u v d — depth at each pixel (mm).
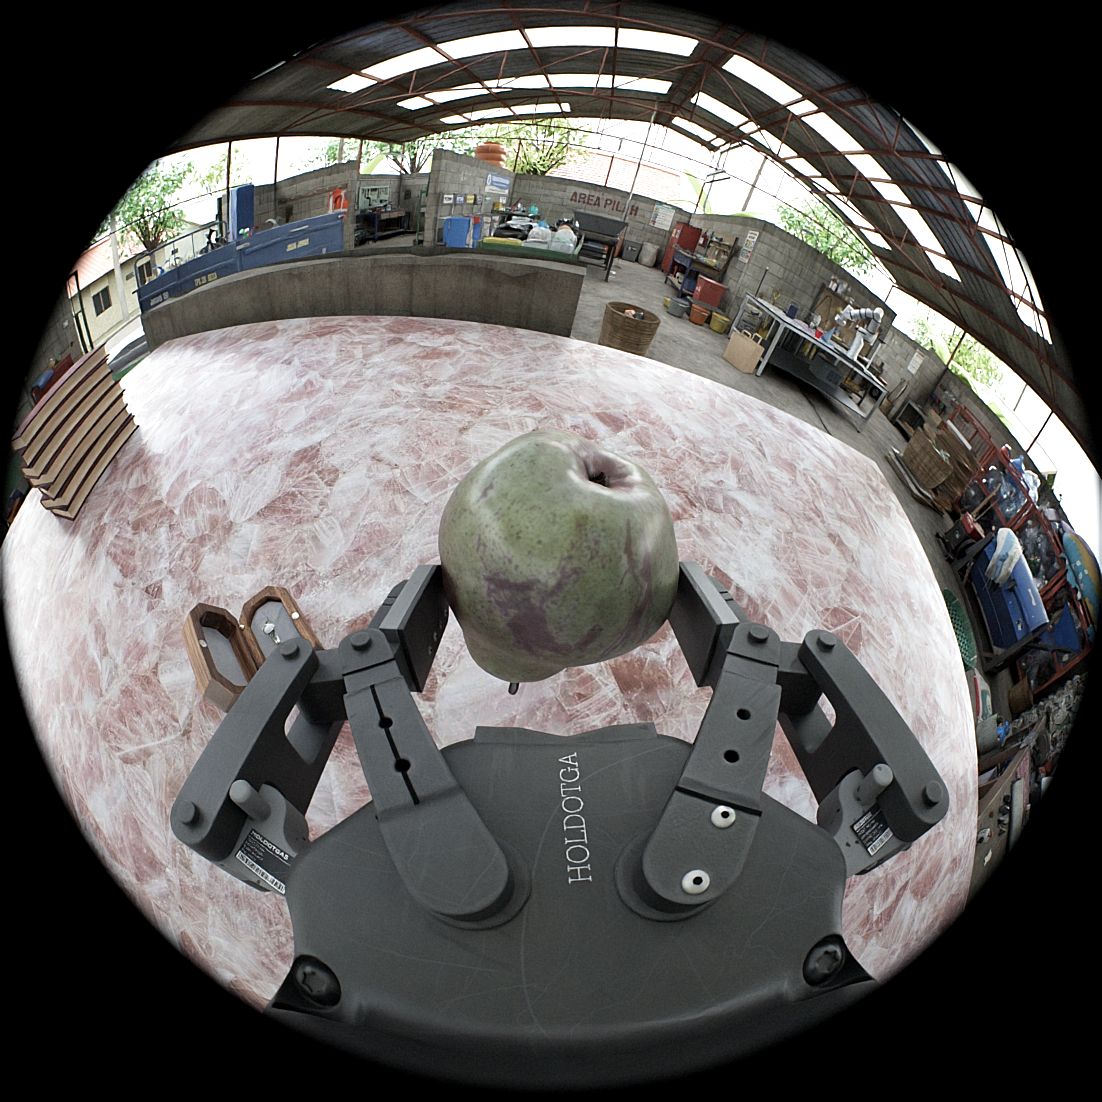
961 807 138
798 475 432
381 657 69
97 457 190
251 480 260
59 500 124
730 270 4302
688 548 304
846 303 3544
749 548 320
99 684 102
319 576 225
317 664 70
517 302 535
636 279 5474
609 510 84
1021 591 1142
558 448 92
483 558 89
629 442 380
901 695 242
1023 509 1600
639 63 1506
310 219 1535
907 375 4640
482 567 90
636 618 92
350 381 373
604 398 429
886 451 3461
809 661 66
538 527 84
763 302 3268
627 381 474
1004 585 1396
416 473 299
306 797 53
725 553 309
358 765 161
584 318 3155
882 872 120
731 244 4140
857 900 108
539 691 211
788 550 331
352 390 362
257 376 364
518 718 199
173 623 166
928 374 3740
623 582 85
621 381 470
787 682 69
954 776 171
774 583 299
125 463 229
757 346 3129
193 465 255
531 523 84
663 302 4533
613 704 213
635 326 2142
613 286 4539
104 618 133
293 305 516
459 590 97
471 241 4304
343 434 314
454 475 305
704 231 5384
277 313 522
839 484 457
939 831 128
